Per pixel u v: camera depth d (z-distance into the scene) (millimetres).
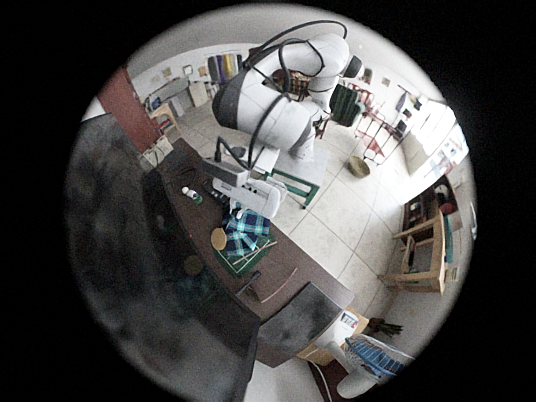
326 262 817
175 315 72
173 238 212
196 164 491
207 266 263
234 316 163
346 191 1067
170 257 156
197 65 1284
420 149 869
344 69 124
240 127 158
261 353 194
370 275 728
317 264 319
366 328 488
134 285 51
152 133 576
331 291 282
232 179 169
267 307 272
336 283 290
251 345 108
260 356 186
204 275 214
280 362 171
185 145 577
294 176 688
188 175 465
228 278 307
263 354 192
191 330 70
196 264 223
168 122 1339
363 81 1403
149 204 189
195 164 492
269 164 256
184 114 2252
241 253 332
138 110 298
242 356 74
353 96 1035
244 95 110
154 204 214
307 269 315
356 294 677
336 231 912
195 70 1422
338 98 1267
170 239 197
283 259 330
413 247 534
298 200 1029
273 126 147
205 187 409
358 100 1983
